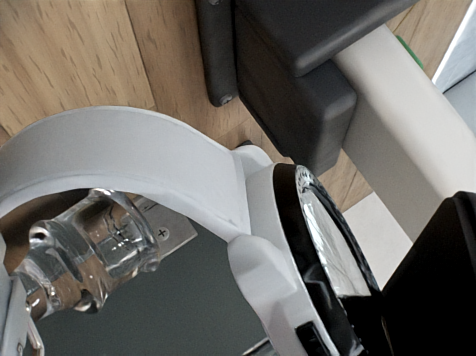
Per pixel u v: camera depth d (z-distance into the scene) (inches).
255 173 5.30
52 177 4.41
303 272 4.60
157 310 18.12
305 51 10.78
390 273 37.92
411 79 11.25
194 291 18.20
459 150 10.98
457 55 208.52
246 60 12.72
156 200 4.44
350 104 11.18
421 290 5.45
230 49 13.08
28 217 14.94
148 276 18.31
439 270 5.26
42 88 11.17
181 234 18.41
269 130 14.37
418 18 19.02
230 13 11.93
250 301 4.59
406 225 13.13
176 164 4.64
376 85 11.27
